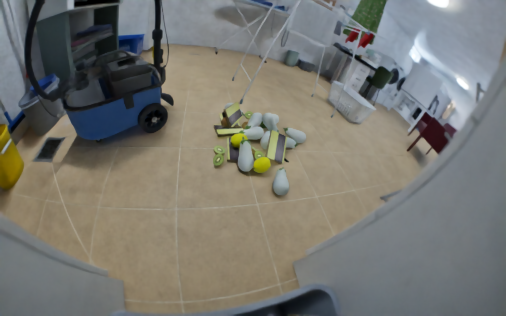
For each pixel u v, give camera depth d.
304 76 2.566
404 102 4.448
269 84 1.739
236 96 1.316
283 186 0.698
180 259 0.457
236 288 0.440
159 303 0.337
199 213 0.590
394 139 1.947
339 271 0.336
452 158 0.134
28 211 0.258
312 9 0.884
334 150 1.159
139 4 1.237
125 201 0.520
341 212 0.770
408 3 1.200
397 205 0.235
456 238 0.106
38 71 0.437
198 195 0.641
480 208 0.077
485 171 0.076
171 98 0.937
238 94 1.353
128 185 0.567
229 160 0.802
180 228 0.529
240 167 0.754
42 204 0.324
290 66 2.832
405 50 2.927
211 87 1.328
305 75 2.652
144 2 1.245
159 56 0.706
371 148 1.414
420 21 1.419
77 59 0.837
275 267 0.520
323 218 0.719
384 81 2.405
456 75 1.881
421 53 2.869
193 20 2.050
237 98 1.295
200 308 0.366
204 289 0.412
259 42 2.597
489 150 0.069
